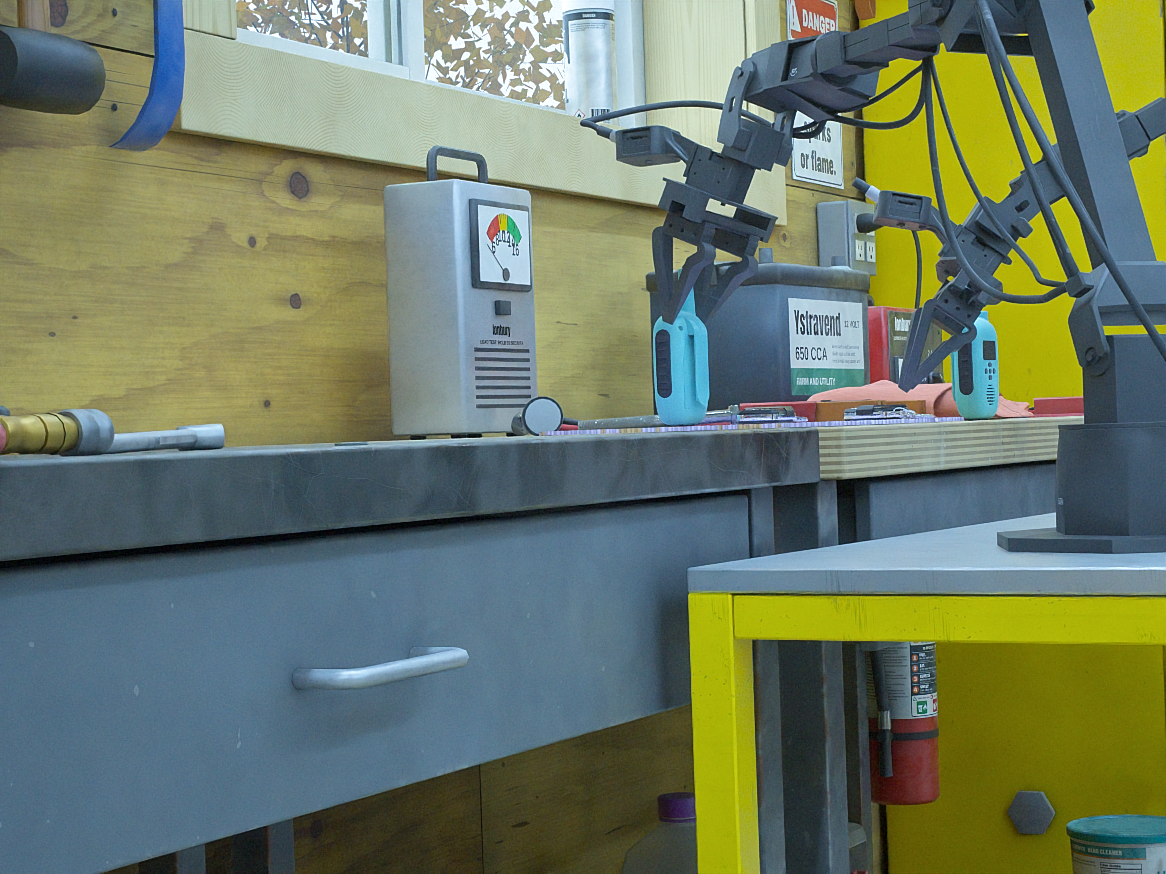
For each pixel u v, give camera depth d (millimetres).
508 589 1356
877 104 3592
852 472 1800
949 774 3559
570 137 2727
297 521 1132
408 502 1223
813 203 3451
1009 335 3505
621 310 2873
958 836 3554
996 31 1609
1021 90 1563
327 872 2267
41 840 991
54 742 1000
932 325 3211
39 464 967
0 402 1873
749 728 1514
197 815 1088
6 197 1887
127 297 2020
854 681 3348
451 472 1263
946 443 2001
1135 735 3431
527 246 2345
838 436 1789
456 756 1298
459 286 2242
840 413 2230
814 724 1823
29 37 1798
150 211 2052
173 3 1990
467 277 2250
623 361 2874
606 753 2801
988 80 3513
